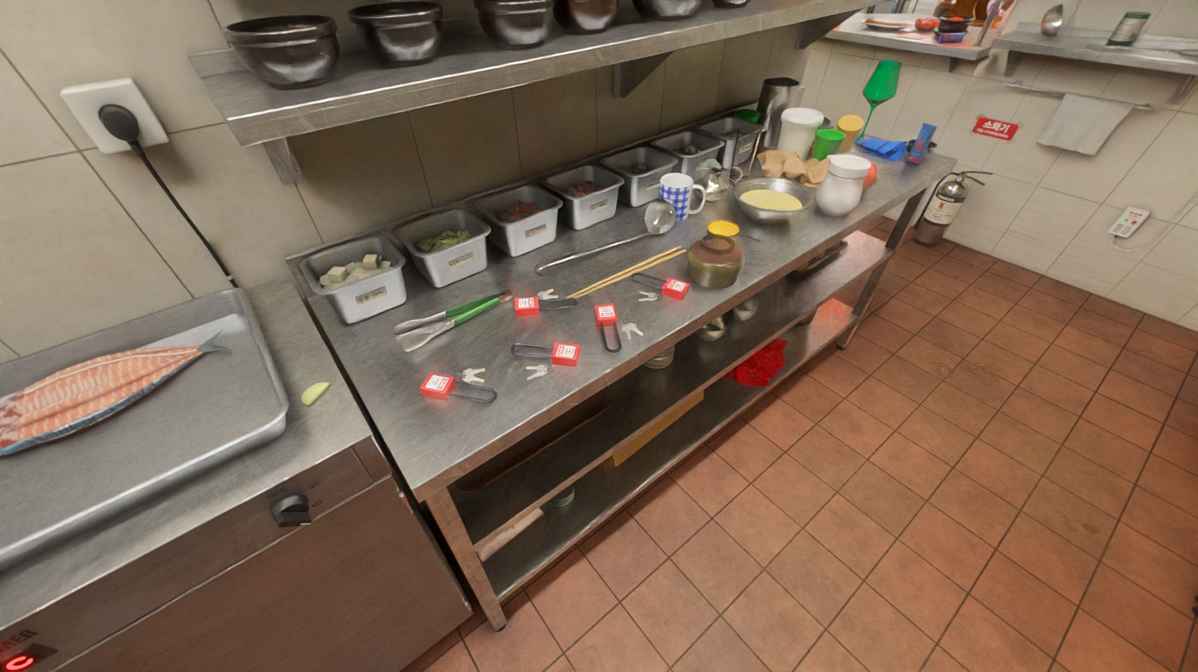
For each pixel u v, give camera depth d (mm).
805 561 1384
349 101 636
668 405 1173
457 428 731
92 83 658
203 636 657
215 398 695
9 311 735
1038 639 1229
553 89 1111
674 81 1335
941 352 2010
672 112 1396
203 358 758
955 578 1342
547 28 804
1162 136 1914
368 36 701
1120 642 1221
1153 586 1318
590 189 1190
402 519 796
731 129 1498
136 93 664
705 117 1499
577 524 1277
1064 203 2228
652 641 1241
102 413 656
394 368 831
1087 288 2296
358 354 860
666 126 1412
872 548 1408
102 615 542
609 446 1087
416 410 760
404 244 955
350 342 884
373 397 782
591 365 826
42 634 509
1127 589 1313
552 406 765
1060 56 1873
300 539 672
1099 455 1626
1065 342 2039
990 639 1230
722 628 1260
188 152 764
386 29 688
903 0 5911
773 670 1189
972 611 1279
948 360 1975
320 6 768
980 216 2508
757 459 1641
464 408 761
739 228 1061
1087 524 1450
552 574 1371
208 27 702
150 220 781
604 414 1156
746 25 1024
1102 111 1970
